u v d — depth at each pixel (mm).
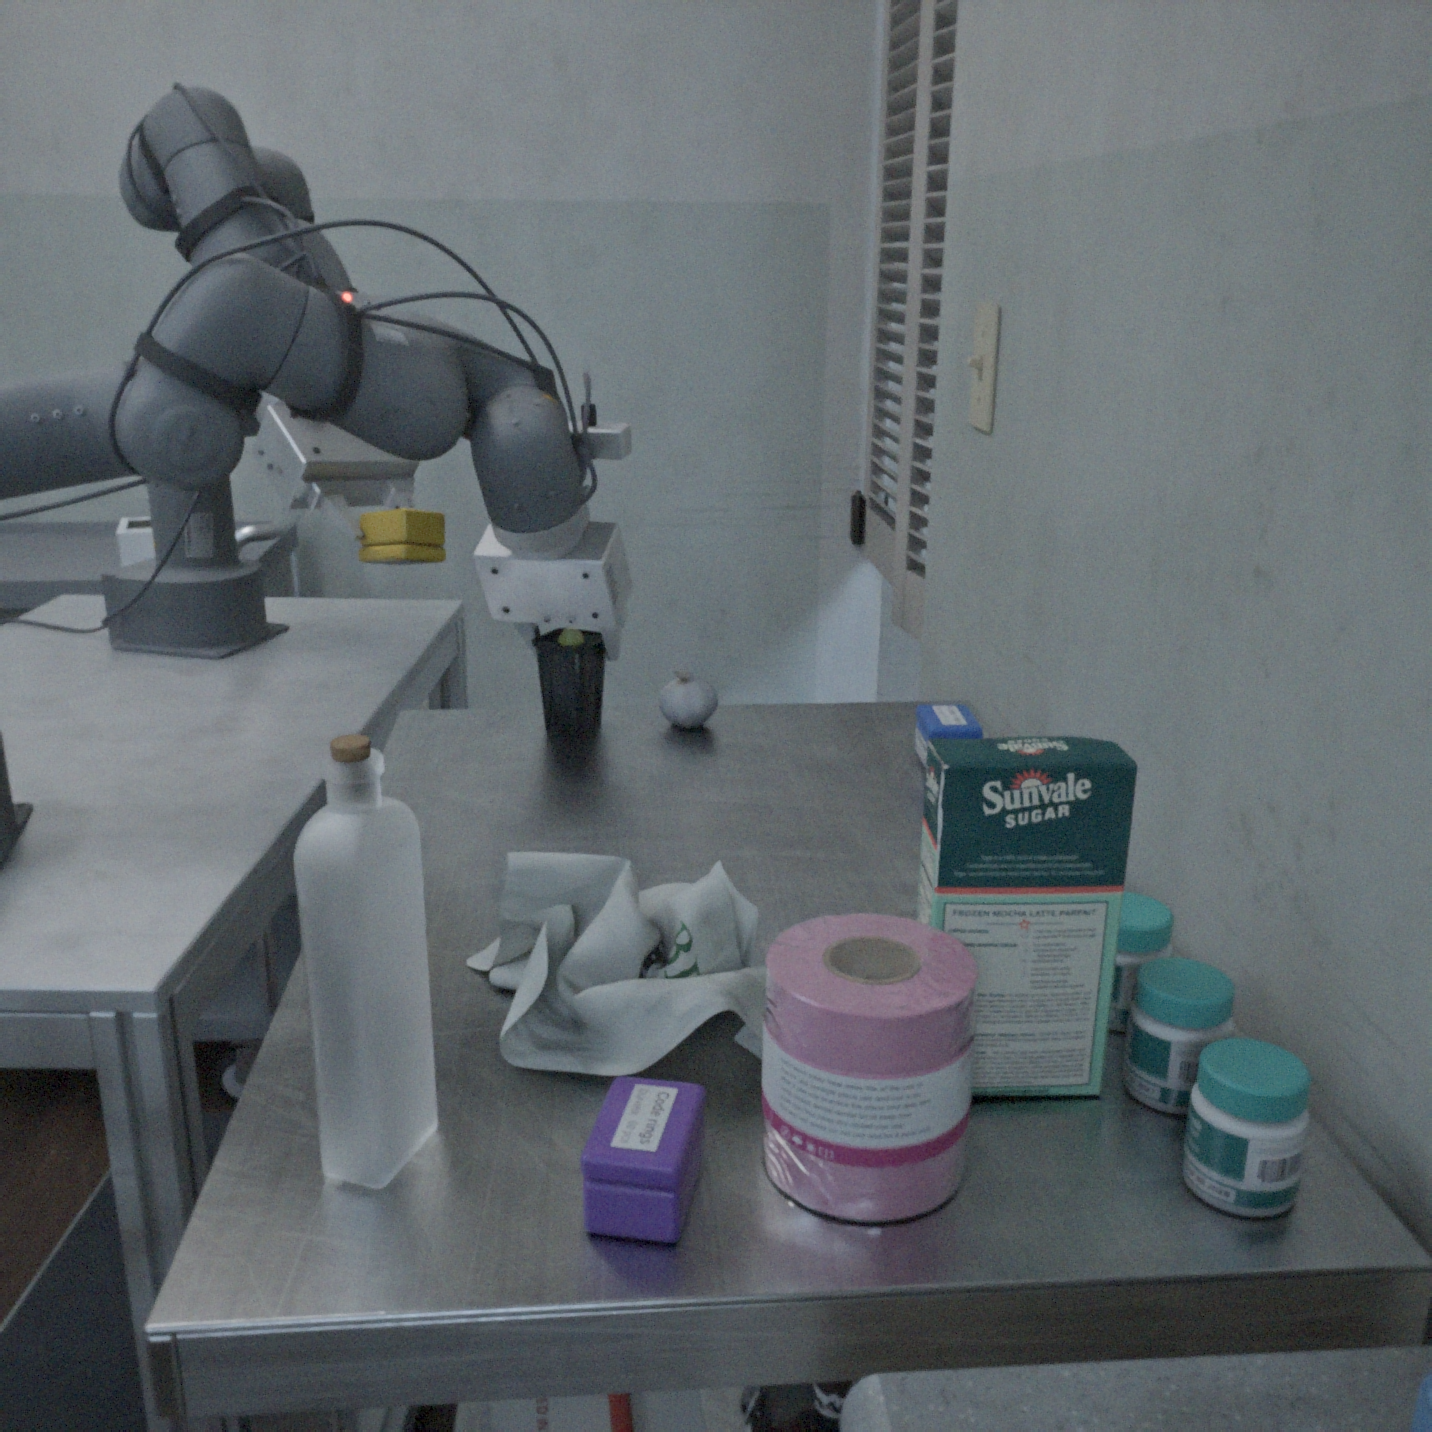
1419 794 635
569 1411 1239
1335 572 703
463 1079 706
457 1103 687
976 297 1351
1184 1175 632
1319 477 717
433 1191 623
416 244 2192
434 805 1049
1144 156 936
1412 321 634
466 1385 565
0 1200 1950
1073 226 1076
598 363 2270
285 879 1013
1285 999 763
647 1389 573
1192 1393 465
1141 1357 588
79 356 2206
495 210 2186
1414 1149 645
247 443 2266
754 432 2324
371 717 1238
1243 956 812
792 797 1069
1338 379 698
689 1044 738
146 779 1089
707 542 2376
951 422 1453
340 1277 572
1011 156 1231
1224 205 820
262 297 923
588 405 1081
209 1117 1709
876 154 2204
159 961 815
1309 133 722
